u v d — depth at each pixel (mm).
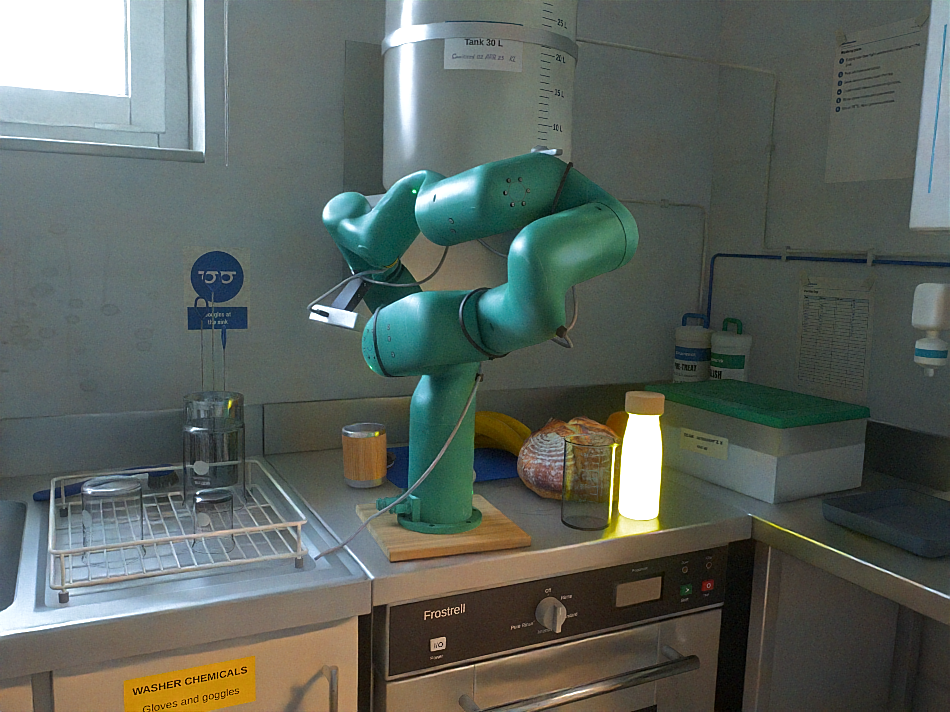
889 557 1160
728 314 1988
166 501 1321
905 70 1547
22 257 1377
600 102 1849
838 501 1336
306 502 1321
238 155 1513
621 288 1944
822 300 1736
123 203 1436
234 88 1494
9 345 1386
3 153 1345
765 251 1865
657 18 1888
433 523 1167
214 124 1486
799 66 1771
